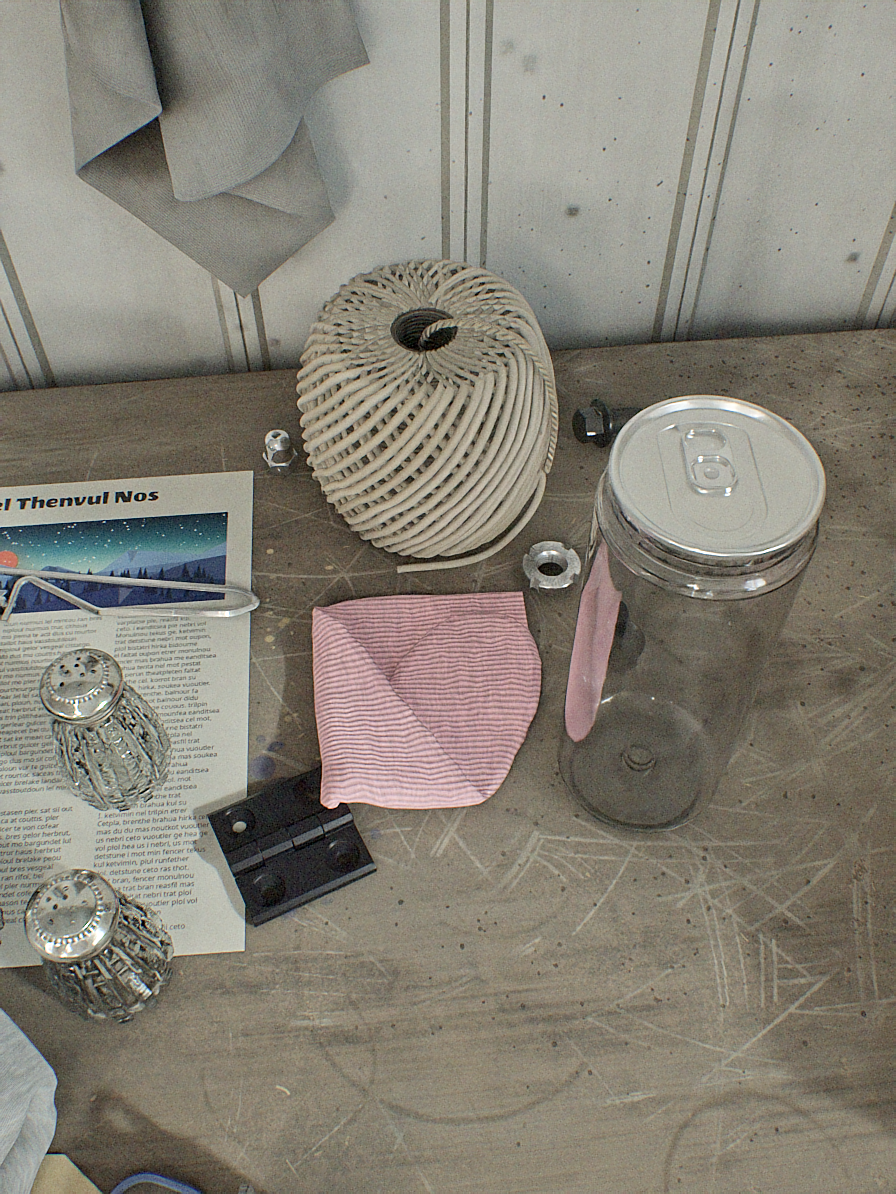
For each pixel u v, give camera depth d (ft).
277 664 1.637
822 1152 1.258
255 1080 1.305
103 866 1.454
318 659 1.600
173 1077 1.306
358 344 1.553
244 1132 1.272
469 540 1.708
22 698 1.599
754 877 1.450
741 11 1.660
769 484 1.072
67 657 1.354
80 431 1.905
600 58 1.716
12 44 1.601
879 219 2.008
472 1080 1.306
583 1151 1.261
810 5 1.678
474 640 1.634
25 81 1.647
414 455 1.539
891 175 1.935
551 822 1.495
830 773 1.535
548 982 1.372
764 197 1.949
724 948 1.396
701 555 1.020
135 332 2.042
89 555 1.748
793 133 1.852
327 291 2.015
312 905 1.429
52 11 1.570
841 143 1.875
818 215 1.989
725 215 1.971
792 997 1.360
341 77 1.699
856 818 1.497
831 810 1.504
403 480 1.558
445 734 1.555
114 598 1.700
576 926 1.413
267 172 1.659
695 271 2.045
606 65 1.726
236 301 1.994
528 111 1.776
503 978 1.375
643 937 1.405
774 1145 1.263
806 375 1.985
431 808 1.506
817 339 2.039
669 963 1.386
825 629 1.672
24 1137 1.224
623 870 1.456
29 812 1.497
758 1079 1.305
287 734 1.571
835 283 2.117
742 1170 1.248
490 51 1.687
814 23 1.701
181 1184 1.229
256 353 2.092
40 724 1.575
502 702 1.578
